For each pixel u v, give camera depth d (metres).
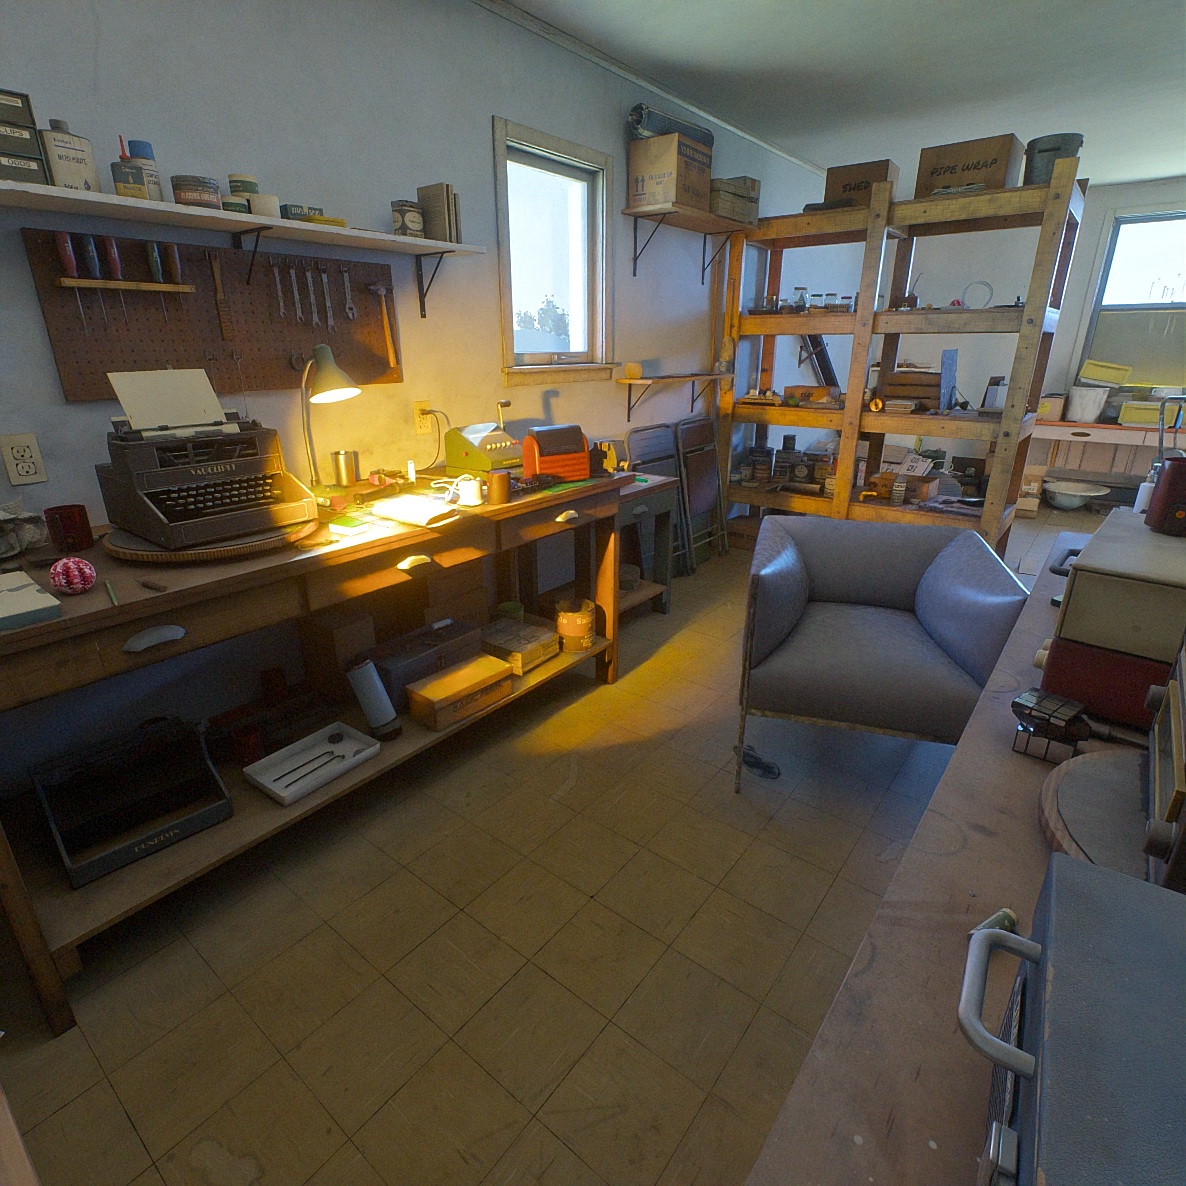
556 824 1.921
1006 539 3.908
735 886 1.700
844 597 2.251
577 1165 1.124
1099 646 0.808
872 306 3.511
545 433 2.184
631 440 3.452
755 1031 1.342
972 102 3.354
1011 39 2.657
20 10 1.443
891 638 1.940
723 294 3.997
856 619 2.053
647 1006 1.393
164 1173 1.114
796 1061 1.285
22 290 1.541
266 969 1.478
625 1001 1.404
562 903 1.650
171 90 1.680
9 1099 1.224
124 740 1.714
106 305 1.651
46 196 1.389
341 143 2.039
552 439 2.199
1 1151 0.481
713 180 3.192
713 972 1.468
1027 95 3.261
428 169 2.288
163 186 1.710
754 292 4.294
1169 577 0.753
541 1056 1.296
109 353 1.677
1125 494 5.555
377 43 2.060
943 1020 0.468
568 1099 1.222
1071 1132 0.248
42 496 1.652
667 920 1.600
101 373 1.672
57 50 1.502
